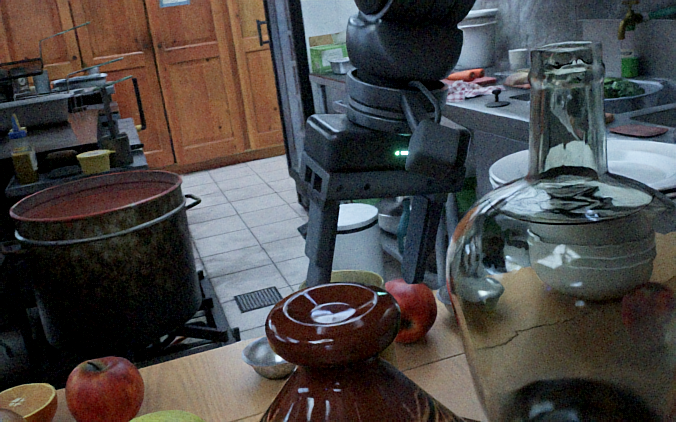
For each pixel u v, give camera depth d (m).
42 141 2.345
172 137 5.483
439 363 0.667
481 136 1.948
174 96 5.433
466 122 1.980
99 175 1.932
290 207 4.396
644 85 1.992
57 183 1.963
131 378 0.619
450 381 0.635
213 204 4.690
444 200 0.508
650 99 1.829
